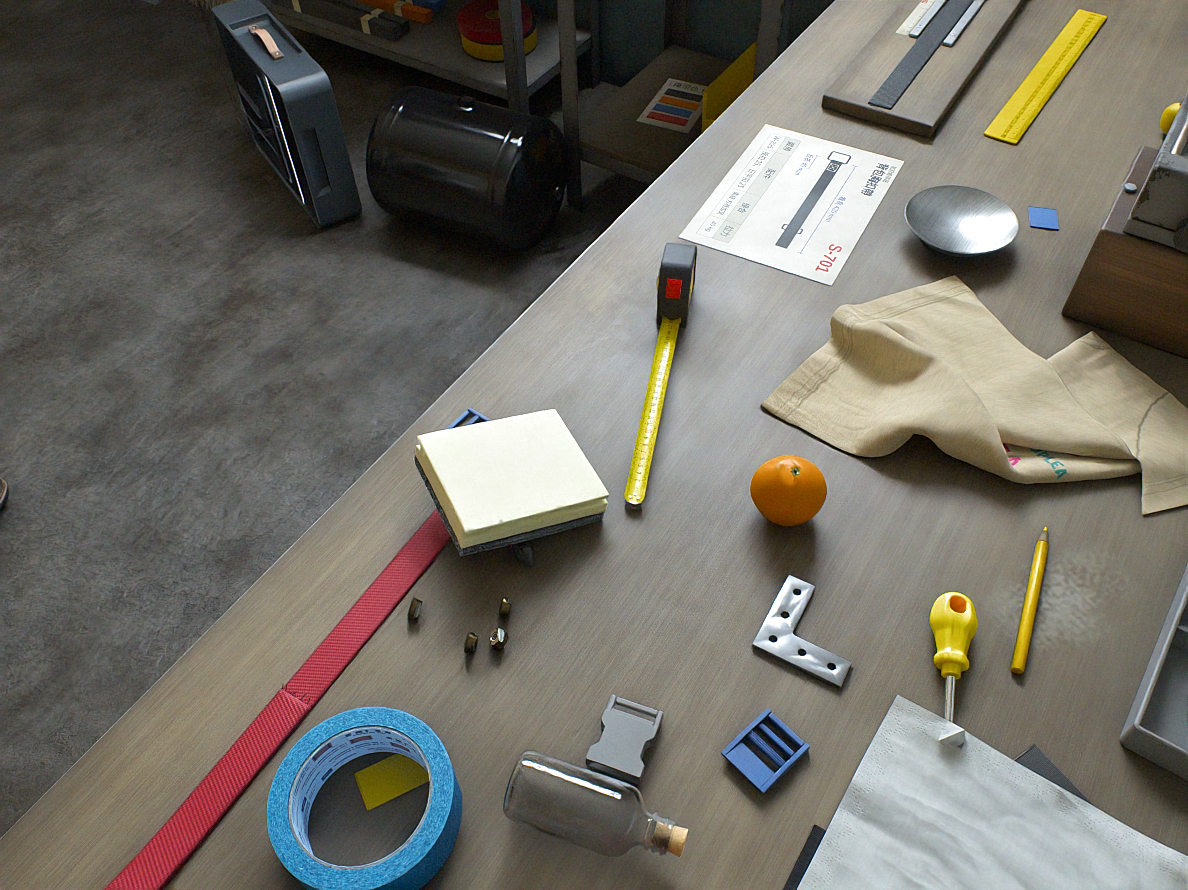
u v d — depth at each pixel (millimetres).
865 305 820
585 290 851
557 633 636
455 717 600
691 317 826
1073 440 709
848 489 706
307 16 2513
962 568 661
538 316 831
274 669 623
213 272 2082
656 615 643
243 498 1691
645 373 785
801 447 732
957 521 686
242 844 553
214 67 2631
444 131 1938
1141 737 564
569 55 1914
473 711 602
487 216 1945
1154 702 594
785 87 1056
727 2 2205
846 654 622
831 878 533
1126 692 602
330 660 625
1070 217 903
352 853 549
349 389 1853
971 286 844
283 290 2040
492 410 762
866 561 667
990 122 1005
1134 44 1100
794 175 952
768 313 827
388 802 567
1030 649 622
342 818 562
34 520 1670
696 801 564
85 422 1812
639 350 802
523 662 623
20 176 2323
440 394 1840
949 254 858
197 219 2202
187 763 585
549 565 669
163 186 2286
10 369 1906
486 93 2519
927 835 548
